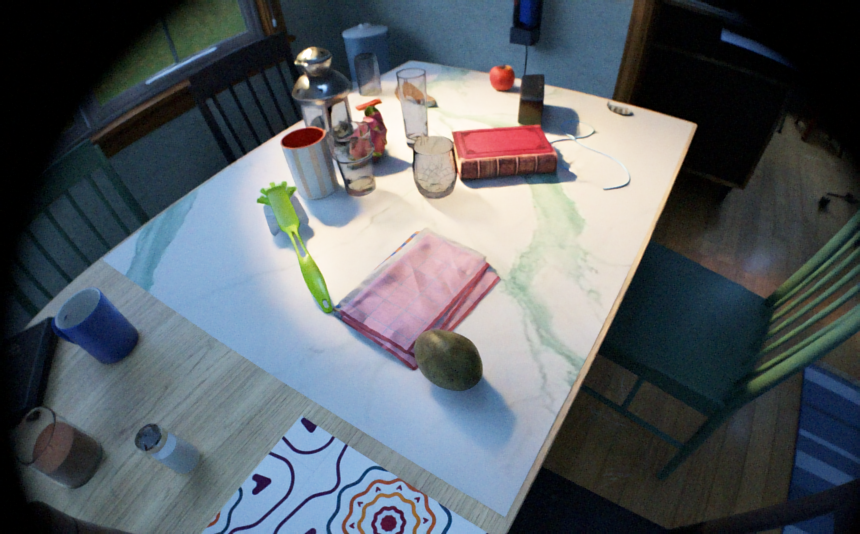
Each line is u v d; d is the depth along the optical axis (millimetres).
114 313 519
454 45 1530
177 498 432
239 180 811
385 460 455
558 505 698
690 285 990
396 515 419
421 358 471
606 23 1194
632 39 1179
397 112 960
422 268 607
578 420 1275
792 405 1267
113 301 622
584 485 1156
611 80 1334
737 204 1923
